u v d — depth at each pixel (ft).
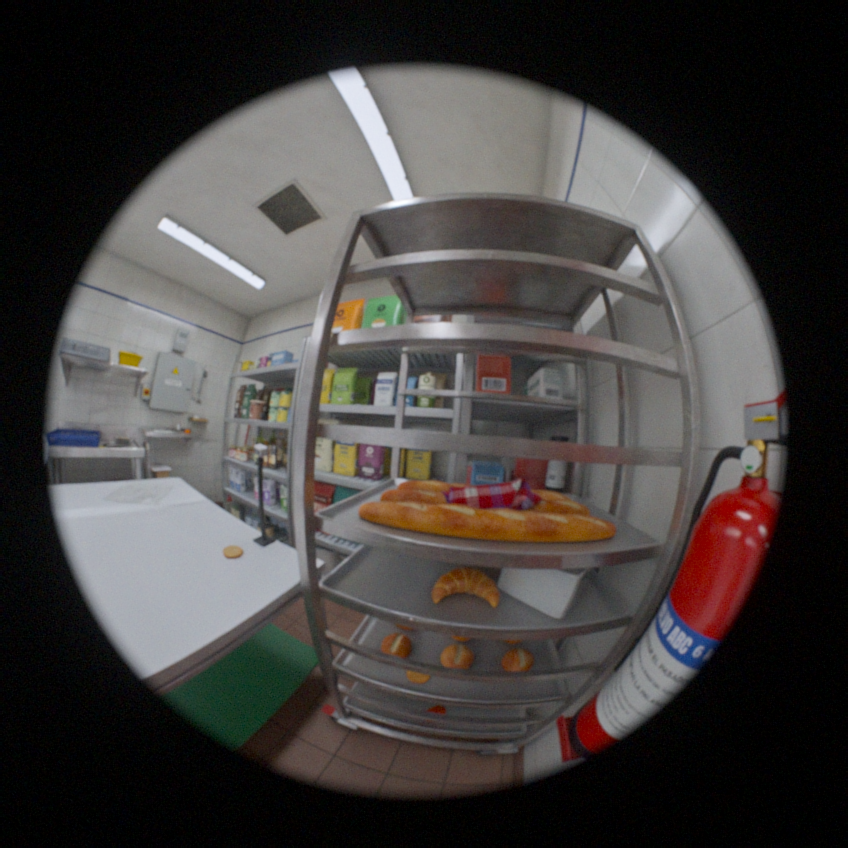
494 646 1.359
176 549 1.087
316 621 0.926
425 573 1.406
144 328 2.812
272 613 1.108
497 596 1.044
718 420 0.382
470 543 1.009
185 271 3.127
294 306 6.395
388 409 3.647
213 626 0.614
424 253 0.929
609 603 0.769
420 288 1.974
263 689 0.877
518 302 1.949
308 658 1.624
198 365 5.314
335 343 1.023
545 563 0.731
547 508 1.296
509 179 1.871
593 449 0.710
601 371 1.687
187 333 4.435
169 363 3.901
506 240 1.161
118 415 2.435
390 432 0.925
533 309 2.006
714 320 0.296
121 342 2.106
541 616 0.856
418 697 0.807
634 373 1.158
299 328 6.207
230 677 0.800
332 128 0.916
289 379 5.775
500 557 0.784
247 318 7.037
